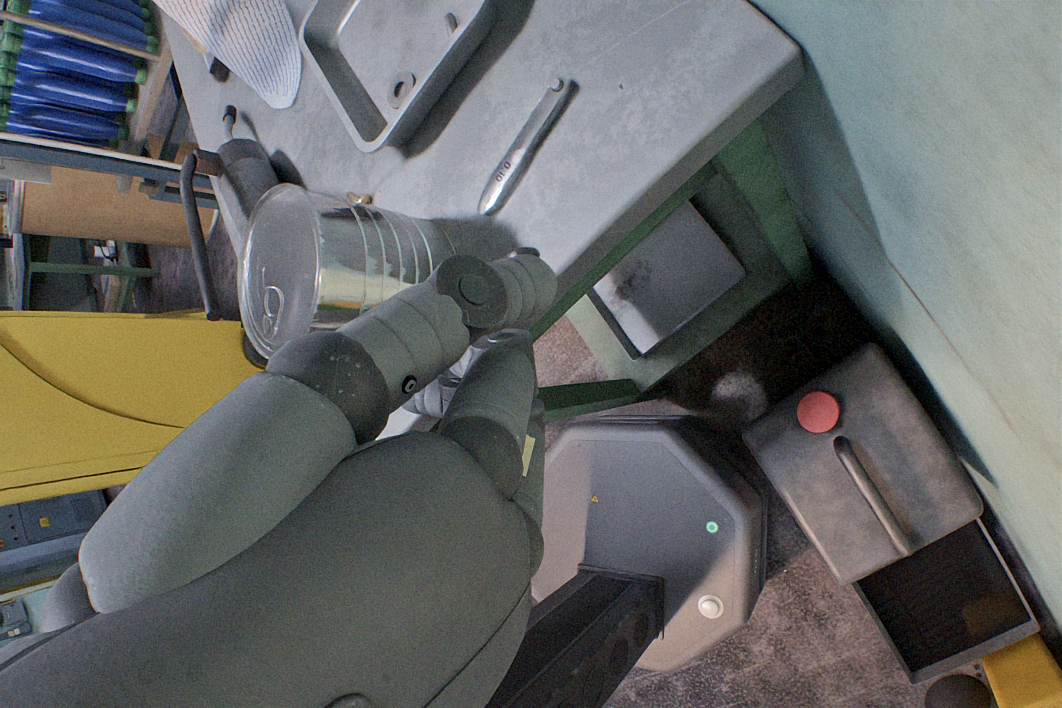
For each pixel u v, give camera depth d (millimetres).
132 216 1815
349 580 56
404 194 343
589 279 481
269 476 57
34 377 1104
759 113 240
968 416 496
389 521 62
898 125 184
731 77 222
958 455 823
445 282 92
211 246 2196
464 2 293
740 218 812
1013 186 135
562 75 268
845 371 630
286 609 50
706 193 834
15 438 1079
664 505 883
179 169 1213
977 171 151
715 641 871
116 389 1338
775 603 1050
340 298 248
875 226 347
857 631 964
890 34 134
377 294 268
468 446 79
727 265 834
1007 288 194
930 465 589
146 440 1439
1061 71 80
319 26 352
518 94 285
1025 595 787
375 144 312
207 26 336
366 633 56
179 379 1521
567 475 978
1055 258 138
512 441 84
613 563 952
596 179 267
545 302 114
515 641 88
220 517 51
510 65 284
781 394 992
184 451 55
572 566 1002
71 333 1187
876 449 622
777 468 694
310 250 240
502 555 77
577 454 960
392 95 330
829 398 620
